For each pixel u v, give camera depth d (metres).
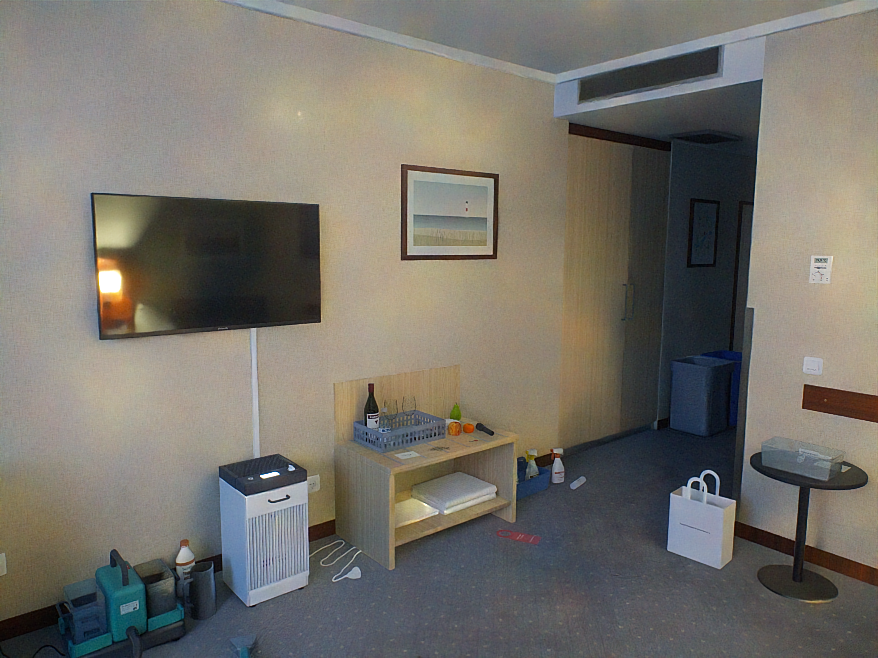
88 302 2.498
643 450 4.744
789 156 3.026
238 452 2.959
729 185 5.608
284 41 2.892
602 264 4.574
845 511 2.958
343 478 3.237
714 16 2.963
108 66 2.456
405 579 2.899
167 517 2.782
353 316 3.280
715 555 3.025
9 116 2.275
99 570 2.428
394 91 3.295
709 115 3.977
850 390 2.904
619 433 5.007
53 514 2.498
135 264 2.525
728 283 5.784
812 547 3.074
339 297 3.216
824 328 2.967
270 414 3.042
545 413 4.337
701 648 2.424
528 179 3.993
